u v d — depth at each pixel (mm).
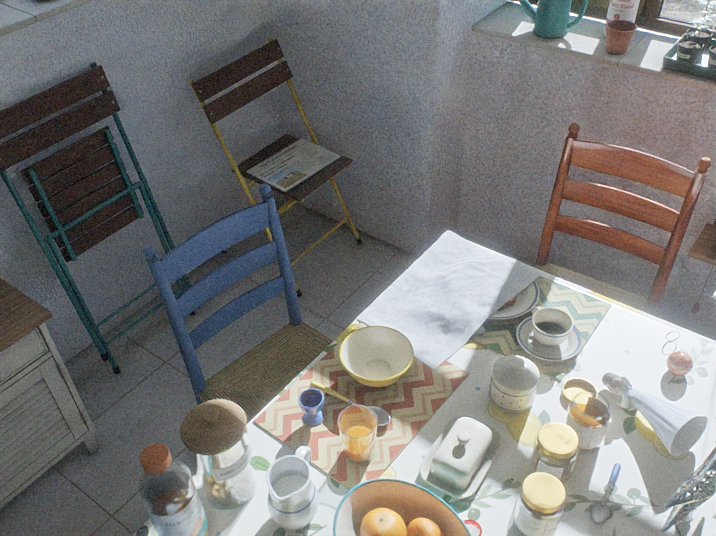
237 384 1892
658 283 2001
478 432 1318
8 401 1907
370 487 1226
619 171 1935
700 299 2525
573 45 2288
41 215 2256
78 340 2589
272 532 1245
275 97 2926
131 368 2546
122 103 2335
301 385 1480
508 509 1262
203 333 1811
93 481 2209
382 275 2868
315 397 1405
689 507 1167
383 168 2785
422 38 2330
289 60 2769
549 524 1174
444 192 2804
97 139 2231
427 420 1404
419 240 2893
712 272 2436
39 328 1894
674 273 2529
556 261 2828
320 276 2876
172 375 2514
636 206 1948
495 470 1321
